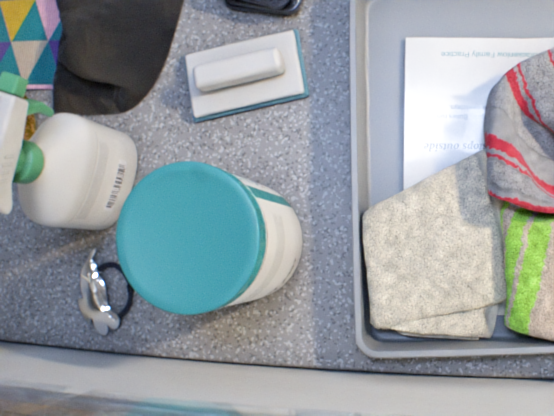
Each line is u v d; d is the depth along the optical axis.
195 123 0.695
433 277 0.650
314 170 0.692
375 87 0.693
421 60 0.689
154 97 0.696
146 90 0.692
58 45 0.689
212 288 0.521
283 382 0.614
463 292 0.652
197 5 0.701
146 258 0.522
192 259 0.522
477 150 0.684
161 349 0.684
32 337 0.684
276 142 0.693
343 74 0.697
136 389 0.534
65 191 0.572
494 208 0.658
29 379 0.526
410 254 0.651
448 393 0.605
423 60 0.689
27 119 0.677
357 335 0.644
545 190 0.657
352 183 0.651
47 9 0.697
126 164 0.663
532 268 0.635
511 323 0.650
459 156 0.684
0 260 0.688
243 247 0.522
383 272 0.647
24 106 0.496
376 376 0.672
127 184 0.675
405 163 0.684
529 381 0.678
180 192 0.524
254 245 0.521
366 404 0.546
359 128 0.664
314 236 0.689
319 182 0.691
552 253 0.632
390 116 0.691
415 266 0.650
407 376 0.680
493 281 0.655
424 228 0.652
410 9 0.697
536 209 0.623
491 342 0.666
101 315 0.677
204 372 0.633
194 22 0.700
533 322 0.642
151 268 0.521
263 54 0.657
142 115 0.695
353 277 0.648
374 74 0.693
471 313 0.664
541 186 0.656
